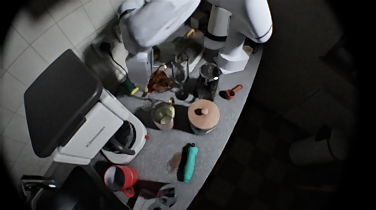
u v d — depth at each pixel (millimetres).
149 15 169
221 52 552
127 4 185
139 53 274
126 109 479
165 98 539
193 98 528
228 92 519
